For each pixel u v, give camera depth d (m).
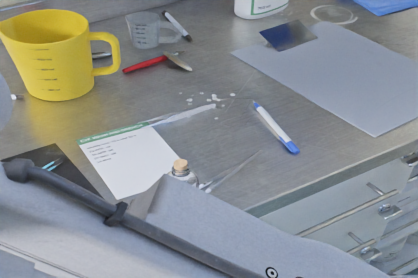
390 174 0.948
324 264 0.323
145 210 0.289
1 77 0.274
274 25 1.108
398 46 1.053
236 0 1.107
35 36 0.915
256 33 1.084
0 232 0.257
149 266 0.263
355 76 0.970
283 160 0.809
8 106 0.284
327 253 0.330
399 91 0.937
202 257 0.272
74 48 0.839
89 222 0.254
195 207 0.297
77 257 0.265
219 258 0.277
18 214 0.242
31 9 1.022
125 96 0.923
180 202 0.293
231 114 0.890
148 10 1.150
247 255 0.299
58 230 0.248
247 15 1.114
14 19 0.872
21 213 0.242
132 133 0.850
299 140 0.843
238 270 0.279
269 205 0.758
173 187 0.297
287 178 0.781
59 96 0.900
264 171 0.791
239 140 0.842
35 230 0.251
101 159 0.805
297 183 0.773
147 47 1.107
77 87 0.900
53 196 0.251
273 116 0.887
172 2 1.172
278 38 1.045
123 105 0.905
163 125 0.867
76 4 1.061
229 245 0.295
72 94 0.905
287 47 1.037
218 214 0.304
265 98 0.923
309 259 0.321
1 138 0.839
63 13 0.892
